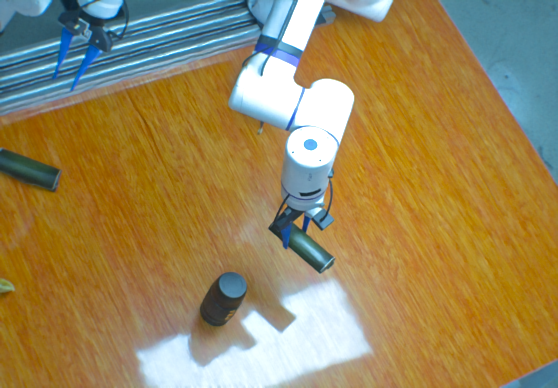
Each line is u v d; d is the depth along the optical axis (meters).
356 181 3.045
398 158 3.116
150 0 4.312
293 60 2.446
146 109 2.989
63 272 2.710
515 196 3.155
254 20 3.200
